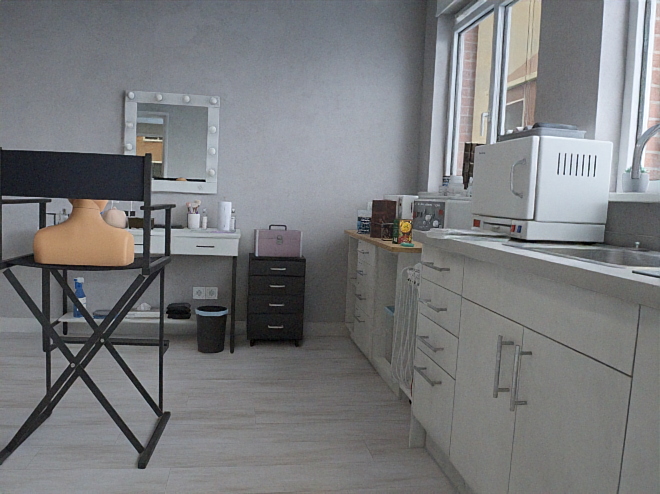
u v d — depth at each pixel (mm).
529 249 1463
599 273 1032
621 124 1994
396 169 3972
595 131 1980
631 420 983
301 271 3593
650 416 936
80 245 1953
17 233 3590
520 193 1748
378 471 2029
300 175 3863
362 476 1986
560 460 1196
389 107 3919
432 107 3721
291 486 1893
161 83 3649
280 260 3809
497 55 2977
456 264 1823
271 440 2247
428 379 1934
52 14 3492
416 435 2231
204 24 3656
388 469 2047
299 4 3745
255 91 3755
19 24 3465
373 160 3938
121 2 3556
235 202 3807
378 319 3129
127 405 2524
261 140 3795
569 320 1188
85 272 3687
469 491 1801
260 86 3757
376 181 3956
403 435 2355
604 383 1063
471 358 1681
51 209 3612
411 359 2769
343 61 3833
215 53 3687
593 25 1999
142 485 1842
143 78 3627
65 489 1782
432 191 3772
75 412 2407
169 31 3624
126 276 3735
